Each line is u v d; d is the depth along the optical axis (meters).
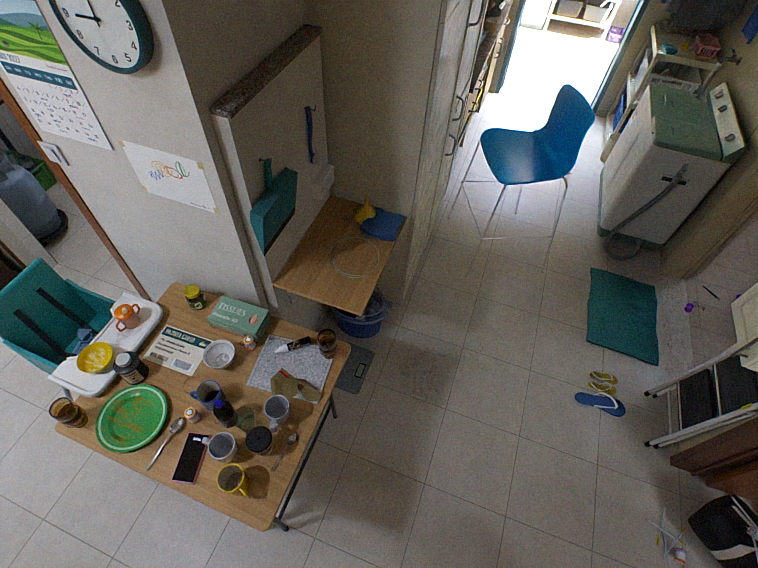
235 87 1.174
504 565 1.858
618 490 2.054
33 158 3.180
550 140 2.462
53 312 1.740
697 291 2.809
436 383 2.372
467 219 3.166
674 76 3.593
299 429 1.474
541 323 2.628
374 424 2.225
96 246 2.919
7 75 1.244
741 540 1.741
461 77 2.105
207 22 1.018
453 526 1.947
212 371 1.597
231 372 1.596
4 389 2.283
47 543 1.859
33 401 2.248
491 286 2.793
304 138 1.585
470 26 1.779
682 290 2.802
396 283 2.445
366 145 1.783
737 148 2.301
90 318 1.910
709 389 1.939
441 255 2.945
